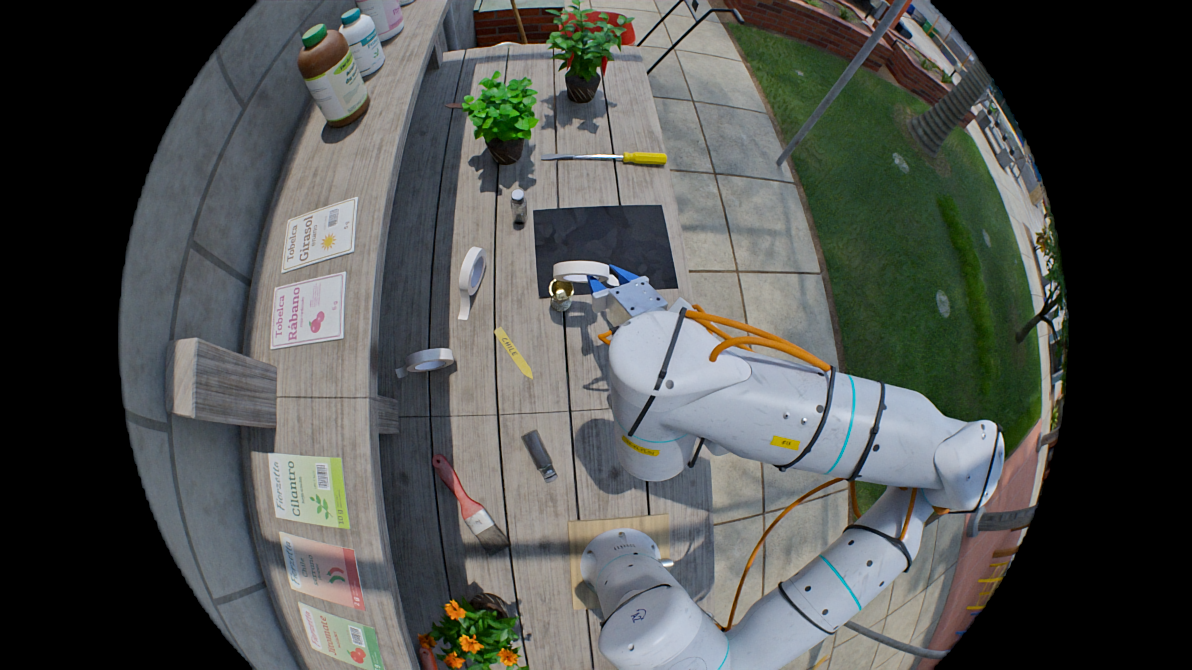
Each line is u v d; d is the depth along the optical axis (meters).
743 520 1.583
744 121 2.107
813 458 0.321
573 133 0.934
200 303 0.274
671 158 1.963
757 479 1.630
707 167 1.976
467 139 0.903
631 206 0.898
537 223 0.865
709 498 0.767
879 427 0.288
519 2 1.695
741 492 1.611
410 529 0.691
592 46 0.775
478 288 0.819
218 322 0.311
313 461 0.328
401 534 0.686
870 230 2.031
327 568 0.301
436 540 0.693
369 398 0.360
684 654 0.306
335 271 0.379
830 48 2.568
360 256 0.386
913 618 1.471
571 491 0.746
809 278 1.891
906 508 0.319
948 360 1.916
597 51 0.781
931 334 1.937
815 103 2.279
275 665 0.200
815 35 2.456
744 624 0.353
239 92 0.257
